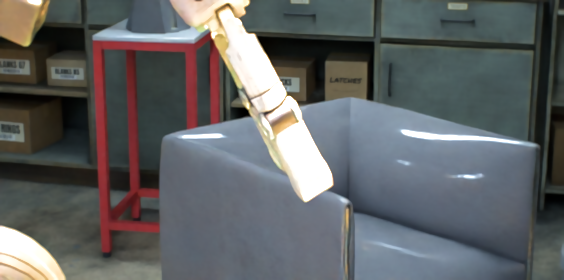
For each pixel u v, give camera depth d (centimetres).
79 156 459.1
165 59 423.6
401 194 264.1
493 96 392.9
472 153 254.4
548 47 440.7
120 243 385.9
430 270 238.0
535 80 389.6
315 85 457.8
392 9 394.6
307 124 275.6
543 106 449.5
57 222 408.1
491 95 393.0
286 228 219.3
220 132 260.6
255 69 43.5
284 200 218.8
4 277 44.4
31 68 457.3
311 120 277.7
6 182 458.5
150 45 349.4
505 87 390.9
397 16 394.8
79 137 490.5
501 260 250.9
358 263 236.5
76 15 429.0
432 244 248.6
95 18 427.2
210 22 43.1
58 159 454.4
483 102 394.4
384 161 268.8
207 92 422.5
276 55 471.8
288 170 44.9
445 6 389.2
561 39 438.3
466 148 256.0
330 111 285.0
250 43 43.5
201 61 419.8
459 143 258.1
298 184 44.9
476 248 253.6
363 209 276.2
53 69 453.0
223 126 263.3
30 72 457.9
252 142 262.2
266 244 225.6
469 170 253.3
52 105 476.1
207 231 243.0
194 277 250.9
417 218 262.8
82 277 354.4
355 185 276.3
